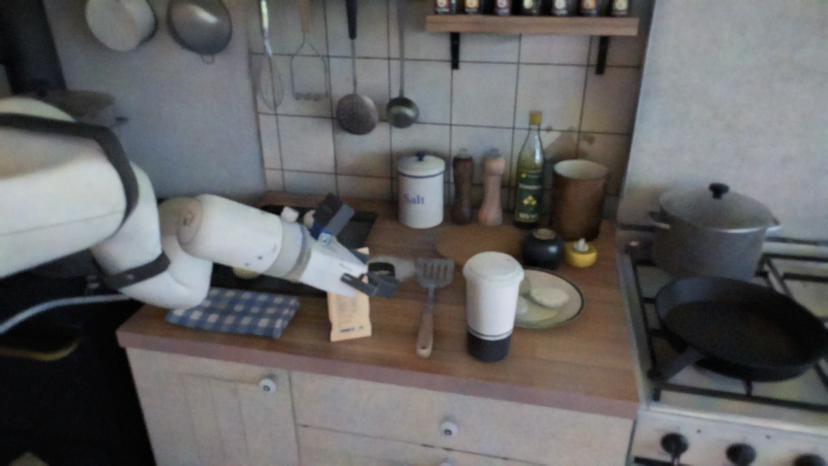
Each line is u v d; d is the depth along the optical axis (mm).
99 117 1270
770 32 1197
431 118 1480
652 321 1178
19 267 463
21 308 1237
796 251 1348
